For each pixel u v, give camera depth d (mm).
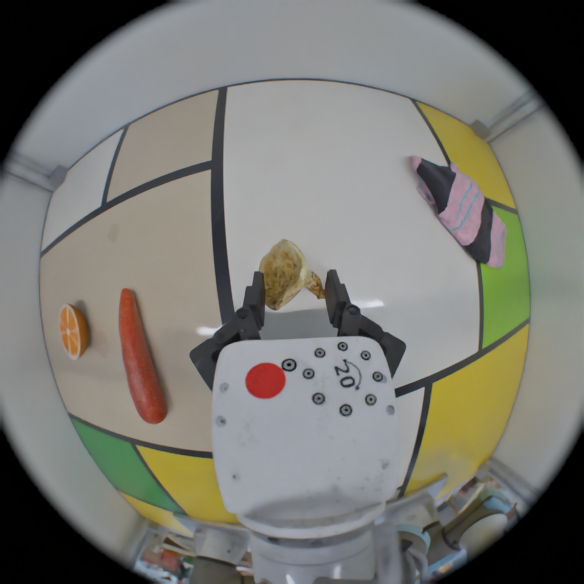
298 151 188
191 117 179
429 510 157
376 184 194
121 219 178
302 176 189
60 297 170
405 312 198
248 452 66
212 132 182
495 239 205
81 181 167
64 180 160
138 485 182
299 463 62
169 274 184
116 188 175
